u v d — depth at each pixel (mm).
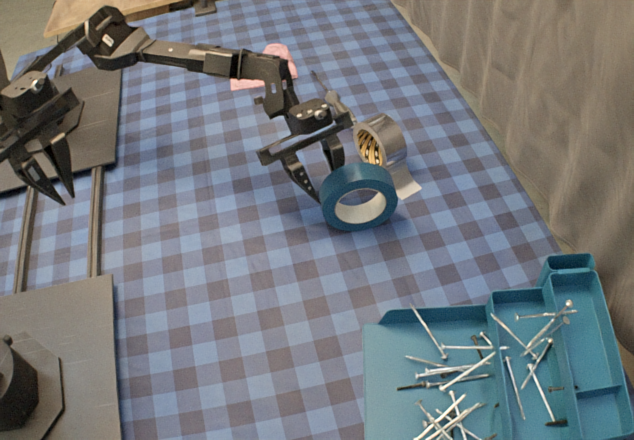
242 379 719
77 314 765
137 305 805
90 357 716
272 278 827
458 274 811
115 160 995
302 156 998
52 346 728
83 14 1529
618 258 695
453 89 1110
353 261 840
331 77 1156
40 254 880
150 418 681
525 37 821
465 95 2233
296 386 709
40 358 705
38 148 1019
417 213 895
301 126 715
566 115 758
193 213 923
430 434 645
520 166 928
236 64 791
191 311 795
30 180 554
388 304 785
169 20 1392
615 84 606
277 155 798
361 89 1122
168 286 826
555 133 801
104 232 906
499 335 687
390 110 1072
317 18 1334
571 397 560
